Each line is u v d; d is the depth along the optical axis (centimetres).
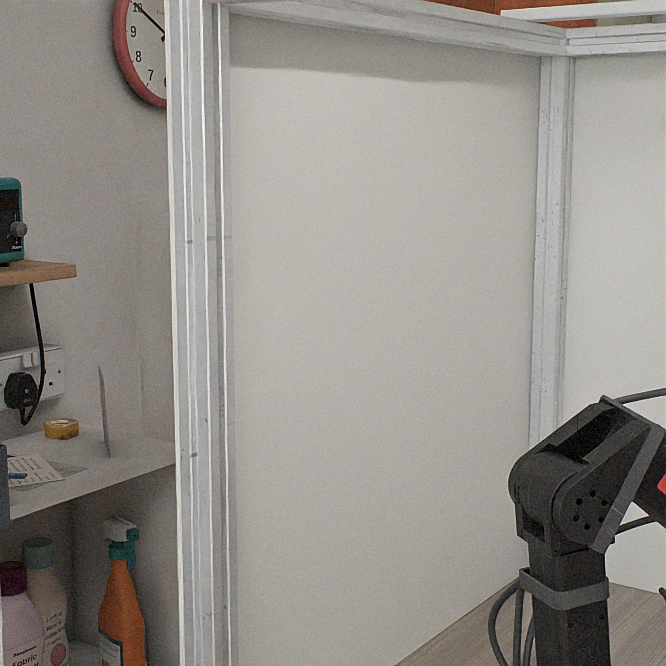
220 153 106.3
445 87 147.4
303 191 124.0
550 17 153.8
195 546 112.4
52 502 154.3
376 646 146.6
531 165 170.9
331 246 129.5
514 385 173.5
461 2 223.1
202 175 104.7
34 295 180.3
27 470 164.2
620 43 162.7
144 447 177.0
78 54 187.3
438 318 151.8
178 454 111.4
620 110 168.0
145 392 208.4
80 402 195.0
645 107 165.8
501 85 160.3
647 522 107.2
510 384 172.3
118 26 189.8
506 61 160.9
